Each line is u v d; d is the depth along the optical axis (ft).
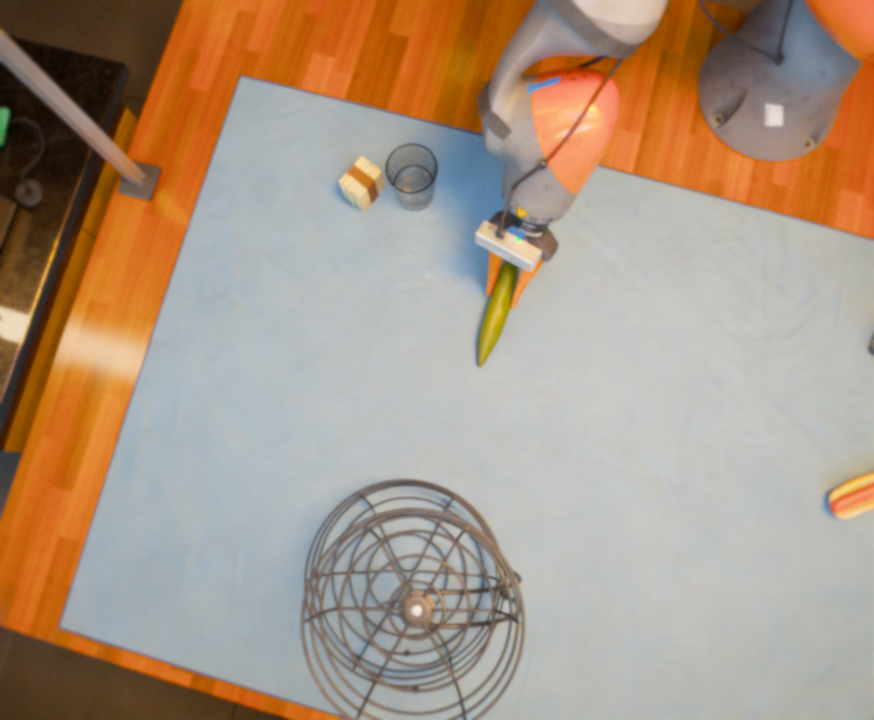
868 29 2.885
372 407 3.961
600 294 4.042
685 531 3.848
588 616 3.788
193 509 3.888
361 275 4.071
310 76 4.256
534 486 3.891
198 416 3.962
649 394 3.957
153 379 3.995
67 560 3.856
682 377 3.969
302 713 3.731
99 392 3.990
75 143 4.219
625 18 2.579
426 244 4.094
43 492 3.911
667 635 3.770
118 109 4.420
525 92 3.017
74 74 4.285
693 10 4.298
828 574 3.806
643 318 4.020
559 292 4.046
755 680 3.731
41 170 4.196
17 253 4.122
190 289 4.068
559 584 3.814
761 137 4.002
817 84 3.574
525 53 2.830
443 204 4.127
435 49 4.273
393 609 2.748
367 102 4.227
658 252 4.075
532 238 3.520
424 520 3.870
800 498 3.867
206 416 3.962
